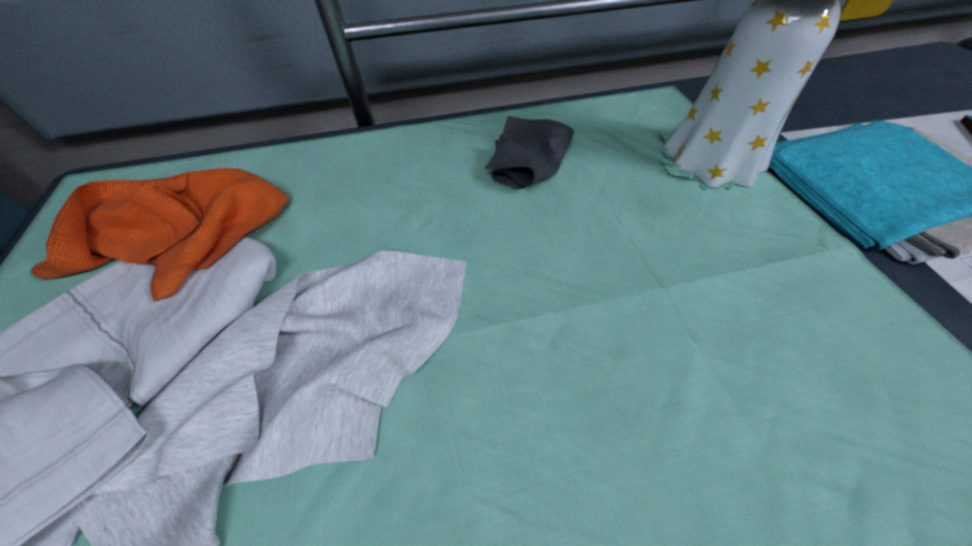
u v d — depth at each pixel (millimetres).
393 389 240
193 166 391
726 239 315
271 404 235
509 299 283
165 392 235
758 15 273
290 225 336
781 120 315
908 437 219
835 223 322
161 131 540
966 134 400
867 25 658
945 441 217
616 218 333
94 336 262
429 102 602
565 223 331
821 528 193
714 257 304
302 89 519
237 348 241
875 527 193
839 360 249
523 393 239
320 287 274
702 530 194
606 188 357
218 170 350
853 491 203
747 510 199
